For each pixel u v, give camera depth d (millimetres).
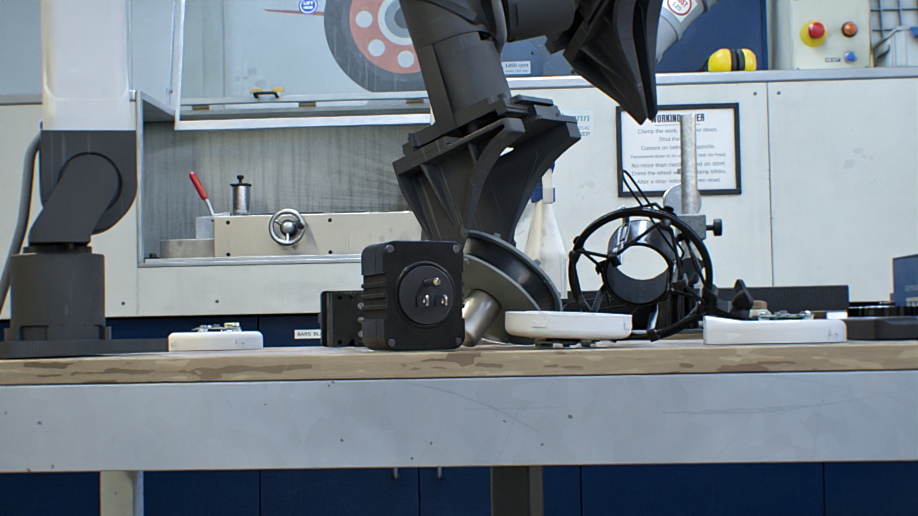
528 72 4229
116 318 4119
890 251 3926
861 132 3946
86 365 924
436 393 907
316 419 911
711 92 3978
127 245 4067
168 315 4051
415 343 981
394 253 979
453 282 994
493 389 904
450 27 1105
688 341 1330
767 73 3966
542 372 905
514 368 906
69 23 1037
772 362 896
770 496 3950
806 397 891
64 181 1013
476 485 4005
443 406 906
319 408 911
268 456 912
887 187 3934
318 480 4035
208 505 4052
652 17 1234
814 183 3948
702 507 3961
